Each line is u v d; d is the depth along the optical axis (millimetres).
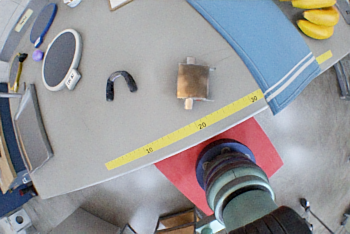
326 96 908
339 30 137
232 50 188
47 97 238
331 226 937
